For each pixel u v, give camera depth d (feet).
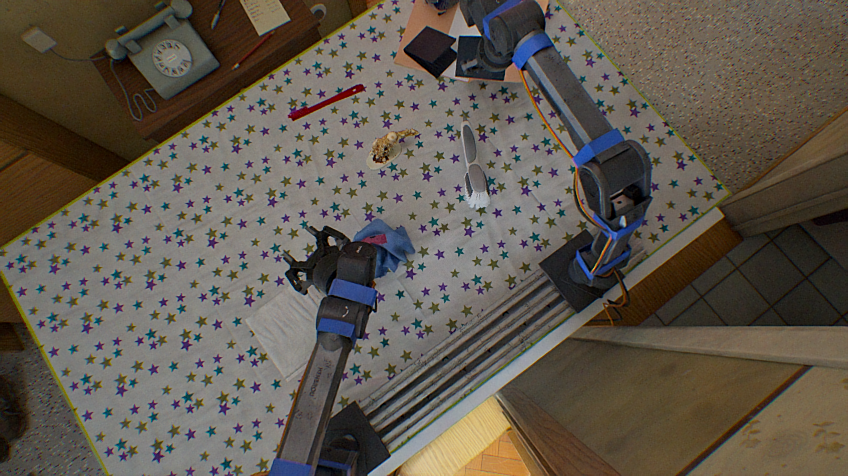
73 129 5.205
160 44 4.271
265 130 3.823
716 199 3.613
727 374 2.321
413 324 3.482
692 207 3.605
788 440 1.627
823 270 6.386
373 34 3.974
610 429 2.670
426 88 3.862
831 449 1.464
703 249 6.466
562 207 3.631
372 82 3.885
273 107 3.862
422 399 3.374
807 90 6.914
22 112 4.456
